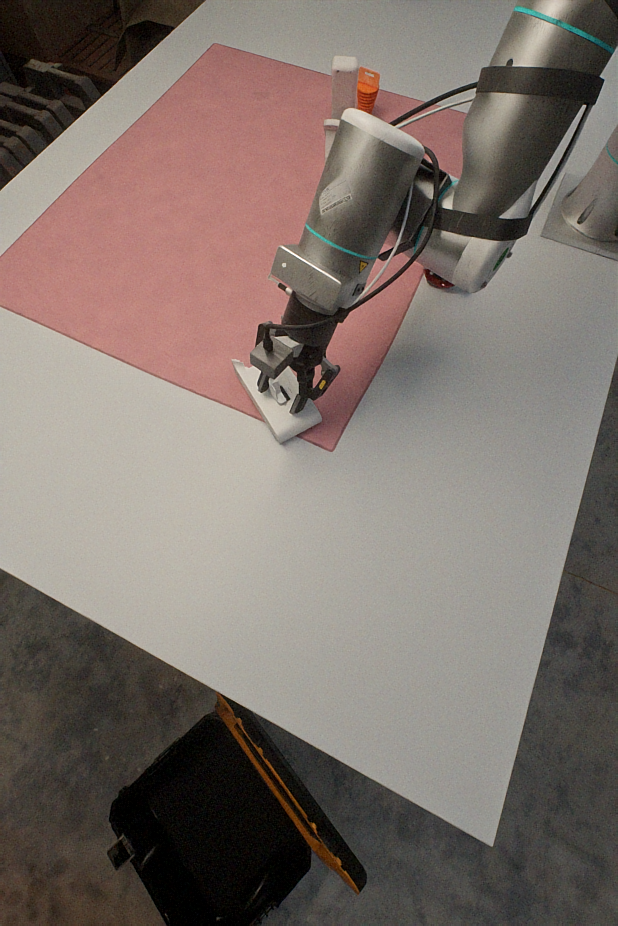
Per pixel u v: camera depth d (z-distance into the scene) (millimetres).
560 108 419
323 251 507
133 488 681
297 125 1018
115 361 771
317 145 991
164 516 664
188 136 1004
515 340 787
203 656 590
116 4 2253
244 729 894
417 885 1210
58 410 734
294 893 1204
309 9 1212
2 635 1456
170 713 1369
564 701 1380
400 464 696
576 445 708
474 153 462
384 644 596
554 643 1445
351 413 730
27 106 1524
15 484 684
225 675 581
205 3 1225
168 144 993
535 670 583
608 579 1522
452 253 519
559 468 693
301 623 606
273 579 628
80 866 1227
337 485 683
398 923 1180
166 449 706
